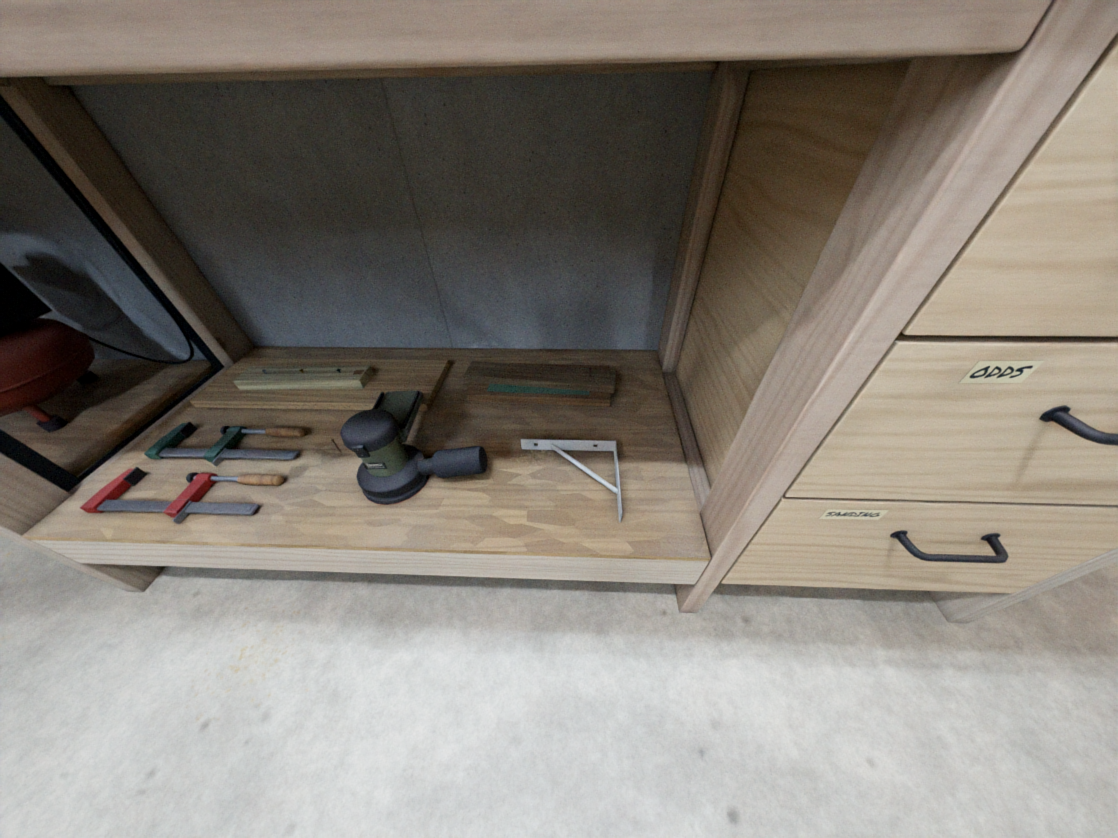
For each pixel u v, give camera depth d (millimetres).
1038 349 283
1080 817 522
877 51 175
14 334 787
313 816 534
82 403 919
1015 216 221
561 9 170
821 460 386
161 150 712
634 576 614
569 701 628
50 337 818
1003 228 226
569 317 929
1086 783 547
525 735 597
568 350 986
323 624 724
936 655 670
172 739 600
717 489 541
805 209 403
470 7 170
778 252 457
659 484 656
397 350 999
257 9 173
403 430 639
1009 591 595
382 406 680
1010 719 602
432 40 178
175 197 770
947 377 305
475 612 736
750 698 628
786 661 666
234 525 608
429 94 638
